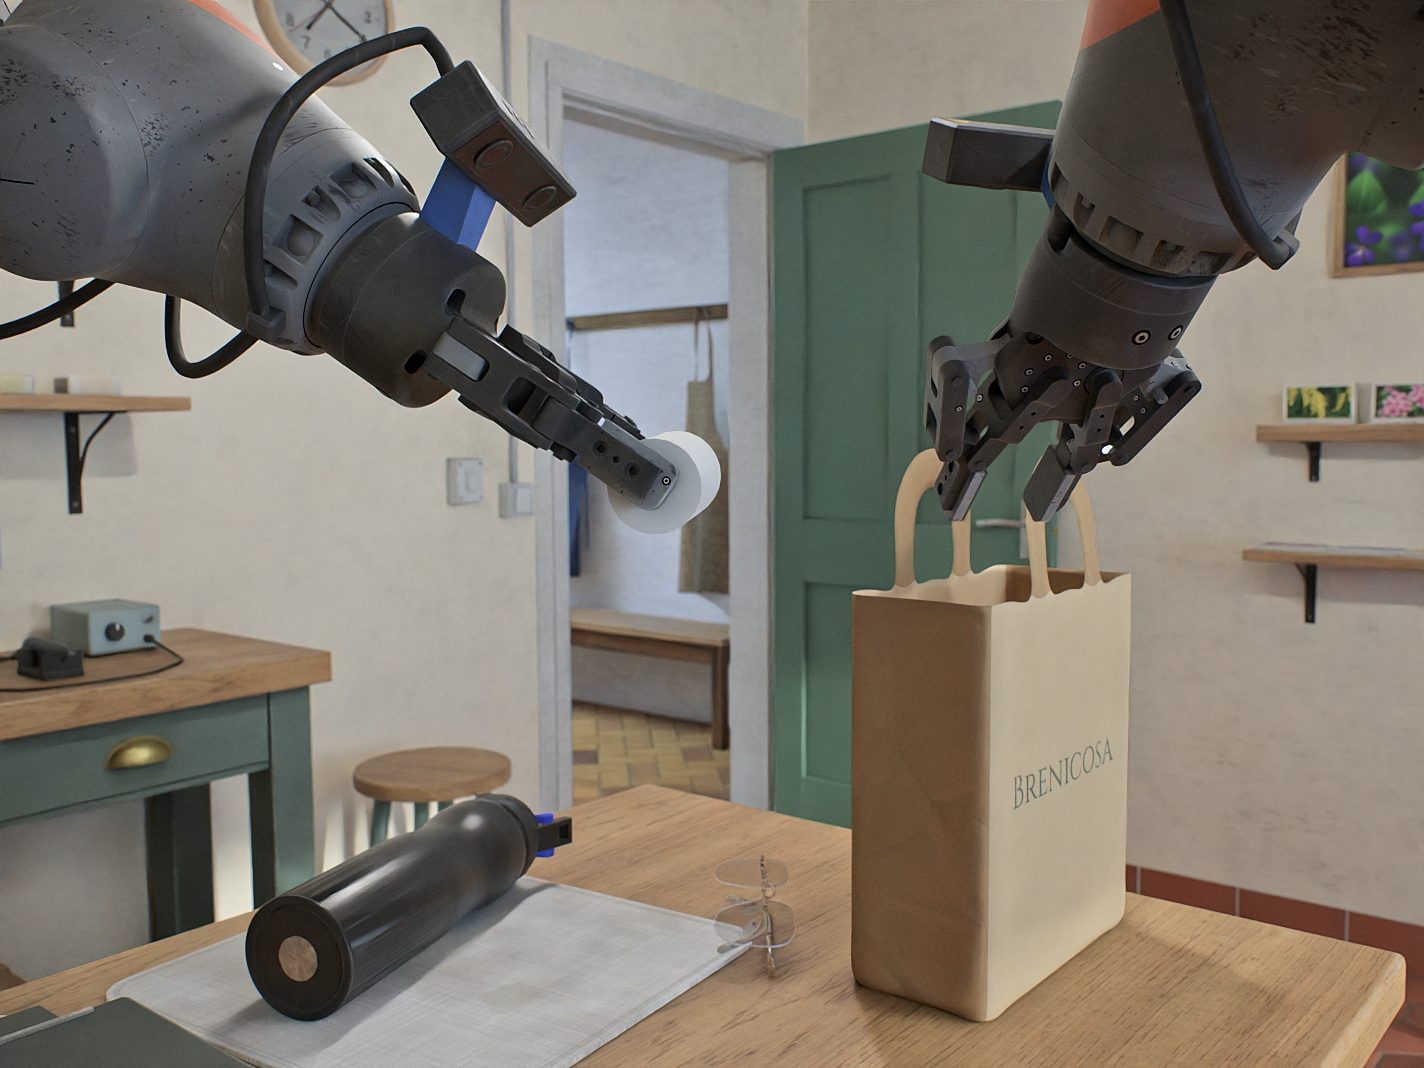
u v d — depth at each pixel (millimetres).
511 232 2941
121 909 2319
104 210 517
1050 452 654
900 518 812
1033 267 559
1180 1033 719
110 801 1870
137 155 518
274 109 514
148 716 1905
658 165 5539
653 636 5226
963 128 577
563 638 3133
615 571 5850
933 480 846
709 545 5446
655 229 5572
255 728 2043
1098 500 3352
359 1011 744
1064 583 899
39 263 533
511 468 2981
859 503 3618
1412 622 2906
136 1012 525
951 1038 715
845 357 3618
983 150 583
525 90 2982
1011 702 732
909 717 749
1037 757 764
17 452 2148
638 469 516
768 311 3814
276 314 543
